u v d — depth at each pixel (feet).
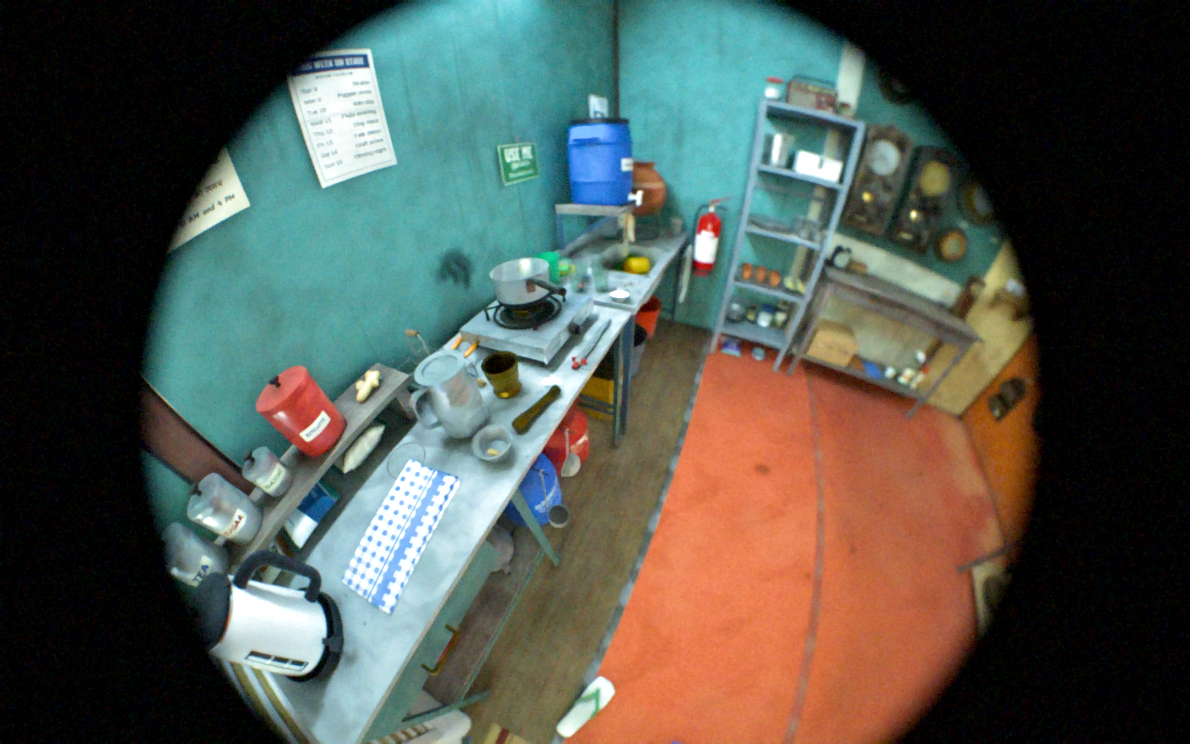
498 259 3.339
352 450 1.816
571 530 4.045
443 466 1.926
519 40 1.933
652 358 6.481
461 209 2.542
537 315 2.703
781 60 2.537
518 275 2.733
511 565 2.786
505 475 1.872
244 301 1.139
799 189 4.050
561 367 2.558
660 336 7.039
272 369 1.448
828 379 5.895
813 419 5.136
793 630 2.848
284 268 1.318
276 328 1.402
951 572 2.703
